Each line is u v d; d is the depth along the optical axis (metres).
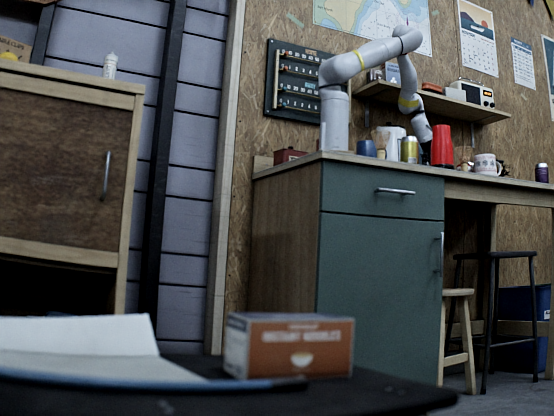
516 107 2.837
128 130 1.429
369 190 1.636
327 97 1.732
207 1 2.258
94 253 1.302
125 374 0.771
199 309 1.928
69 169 1.334
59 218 1.292
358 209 1.602
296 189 1.713
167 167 1.912
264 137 2.108
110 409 0.573
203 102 2.141
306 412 0.644
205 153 2.093
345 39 2.398
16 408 0.495
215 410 0.630
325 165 1.589
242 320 0.863
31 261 1.251
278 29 2.256
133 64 2.051
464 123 2.610
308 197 1.632
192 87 2.136
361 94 2.316
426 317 1.619
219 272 1.897
